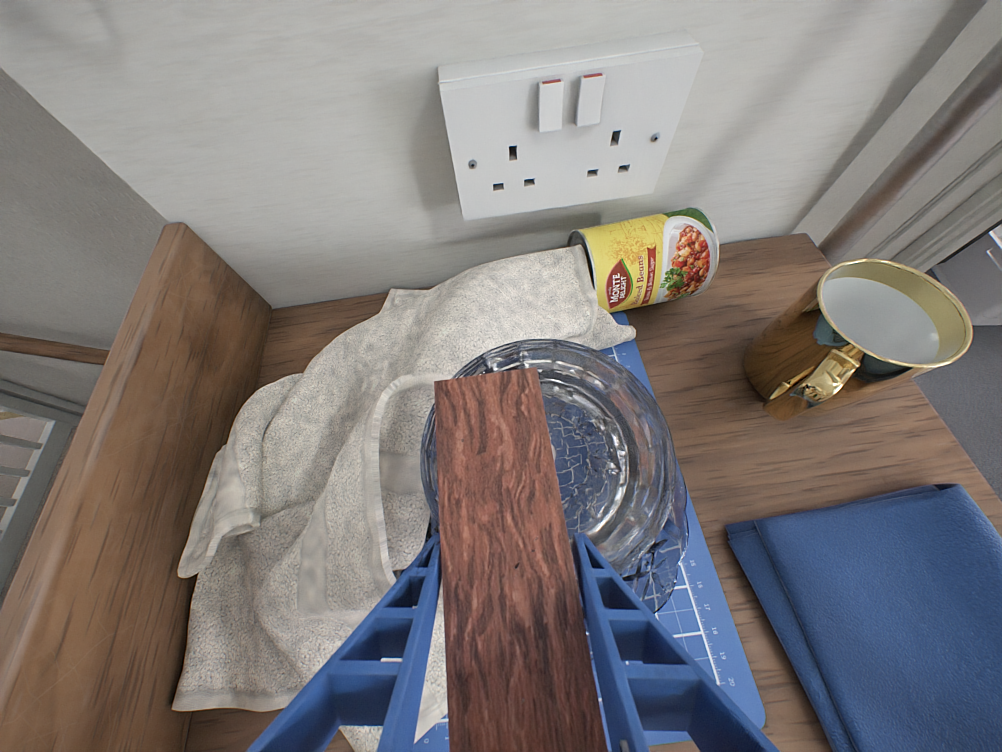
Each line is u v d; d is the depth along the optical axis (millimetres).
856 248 1068
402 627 97
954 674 201
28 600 162
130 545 203
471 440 133
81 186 640
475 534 119
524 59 204
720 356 311
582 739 95
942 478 256
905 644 208
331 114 223
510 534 118
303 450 283
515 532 118
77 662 173
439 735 211
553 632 106
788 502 256
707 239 278
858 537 232
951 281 1353
